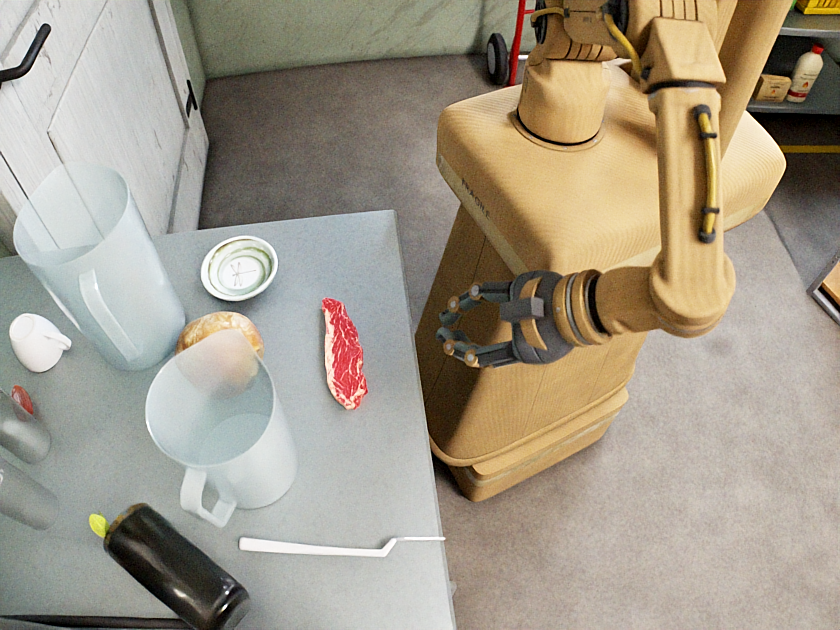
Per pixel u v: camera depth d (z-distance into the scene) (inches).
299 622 21.26
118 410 26.11
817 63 76.46
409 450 25.28
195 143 77.32
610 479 58.14
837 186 81.41
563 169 28.37
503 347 20.48
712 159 15.02
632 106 31.15
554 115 27.71
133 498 23.83
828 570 51.26
